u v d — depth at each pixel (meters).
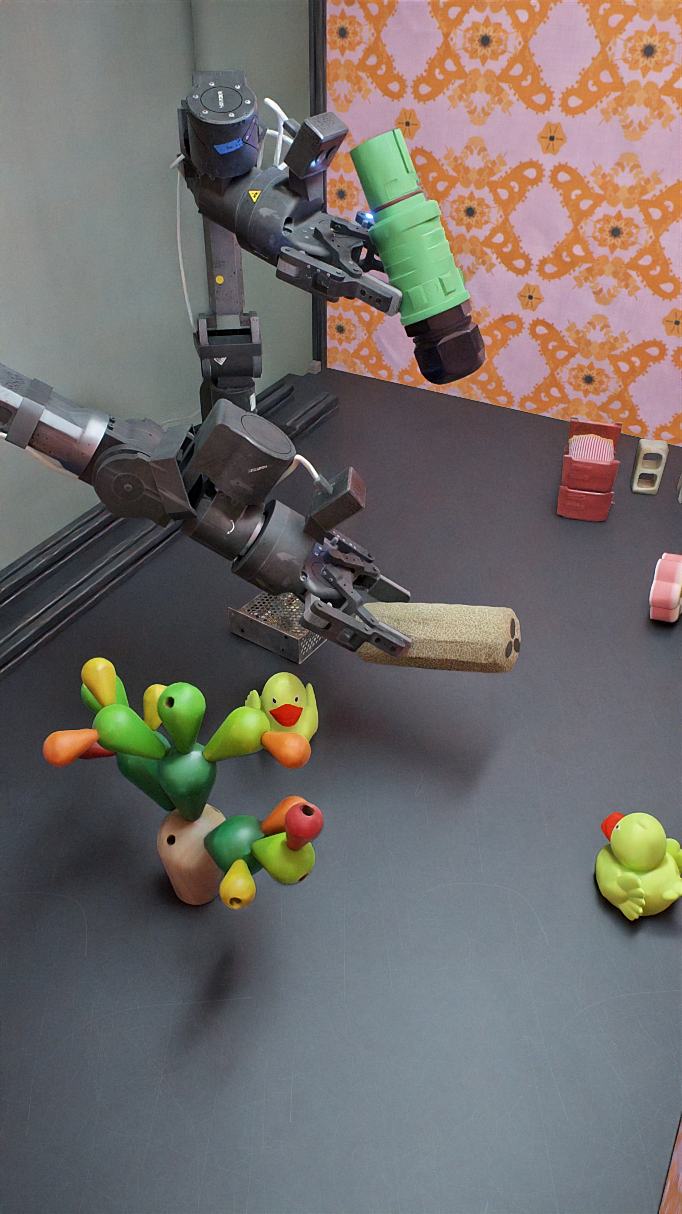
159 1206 0.575
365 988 0.693
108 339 1.885
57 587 1.106
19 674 0.980
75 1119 0.617
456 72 1.268
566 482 1.201
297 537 0.768
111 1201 0.577
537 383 1.461
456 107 1.293
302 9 1.695
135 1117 0.618
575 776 0.864
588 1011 0.678
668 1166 0.594
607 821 0.743
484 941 0.725
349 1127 0.613
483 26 1.220
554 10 1.169
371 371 1.602
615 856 0.744
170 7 1.750
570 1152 0.600
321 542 0.779
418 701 0.947
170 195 1.916
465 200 1.359
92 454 0.709
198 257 2.062
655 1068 0.644
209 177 0.783
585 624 1.049
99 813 0.828
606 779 0.861
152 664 0.993
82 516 1.179
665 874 0.724
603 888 0.741
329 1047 0.657
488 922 0.739
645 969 0.705
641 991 0.691
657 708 0.938
